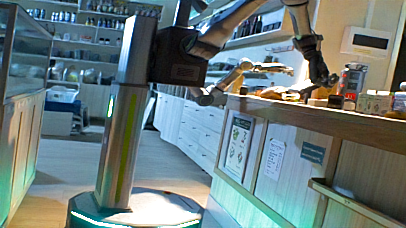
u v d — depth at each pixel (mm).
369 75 3047
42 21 6456
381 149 1140
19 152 1808
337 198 1193
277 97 2038
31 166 2334
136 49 1623
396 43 3049
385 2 2988
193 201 1966
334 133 1363
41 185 2658
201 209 1852
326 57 2938
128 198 1710
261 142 1917
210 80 5254
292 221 1544
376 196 1129
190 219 1699
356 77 1783
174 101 4610
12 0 6323
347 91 1792
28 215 2089
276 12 3541
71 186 2714
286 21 3013
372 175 1159
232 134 2310
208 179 3359
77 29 6617
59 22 6365
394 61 3068
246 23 3889
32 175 2403
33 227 1938
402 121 1073
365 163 1196
